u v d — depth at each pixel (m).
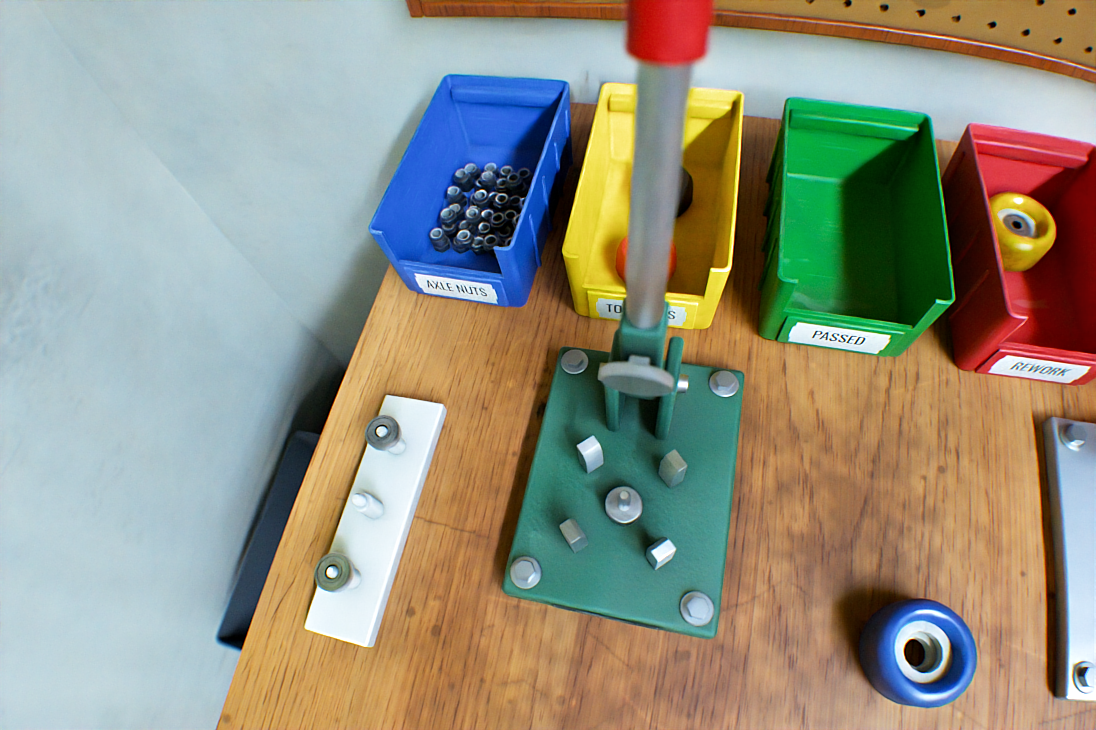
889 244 0.424
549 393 0.387
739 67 0.464
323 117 0.617
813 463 0.366
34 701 0.640
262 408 1.048
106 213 0.678
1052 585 0.316
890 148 0.416
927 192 0.372
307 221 0.806
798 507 0.356
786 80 0.464
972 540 0.334
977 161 0.363
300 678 0.344
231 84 0.594
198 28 0.531
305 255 0.891
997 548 0.330
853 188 0.450
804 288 0.416
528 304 0.441
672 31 0.135
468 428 0.403
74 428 0.680
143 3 0.509
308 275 0.947
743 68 0.464
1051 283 0.396
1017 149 0.377
